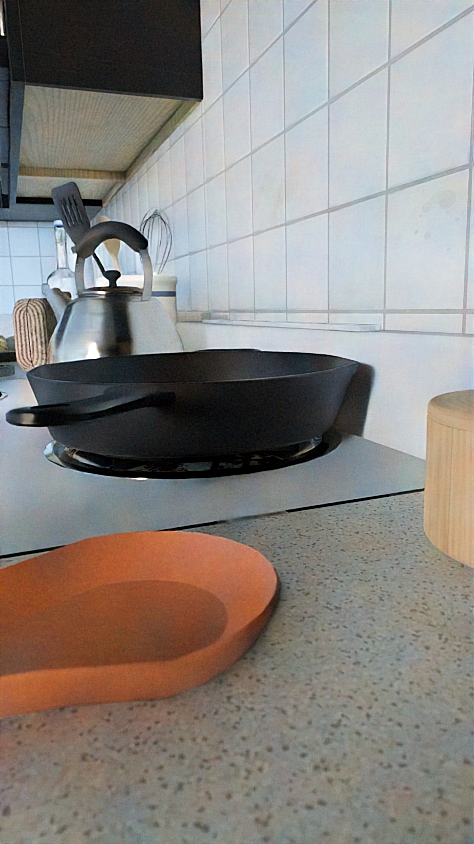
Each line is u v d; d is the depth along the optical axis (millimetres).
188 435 383
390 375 461
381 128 562
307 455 431
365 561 257
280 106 751
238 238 926
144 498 351
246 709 165
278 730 157
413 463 410
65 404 284
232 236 946
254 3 794
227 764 146
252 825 129
